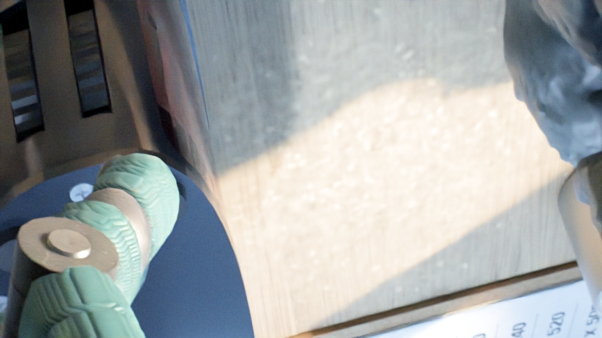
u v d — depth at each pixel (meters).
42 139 0.296
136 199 0.190
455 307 0.559
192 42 0.395
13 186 0.294
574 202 0.515
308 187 0.478
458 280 0.551
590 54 0.348
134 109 0.300
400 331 0.556
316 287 0.525
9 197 0.294
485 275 0.554
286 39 0.423
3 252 0.300
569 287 0.569
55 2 0.308
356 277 0.528
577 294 0.575
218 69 0.424
